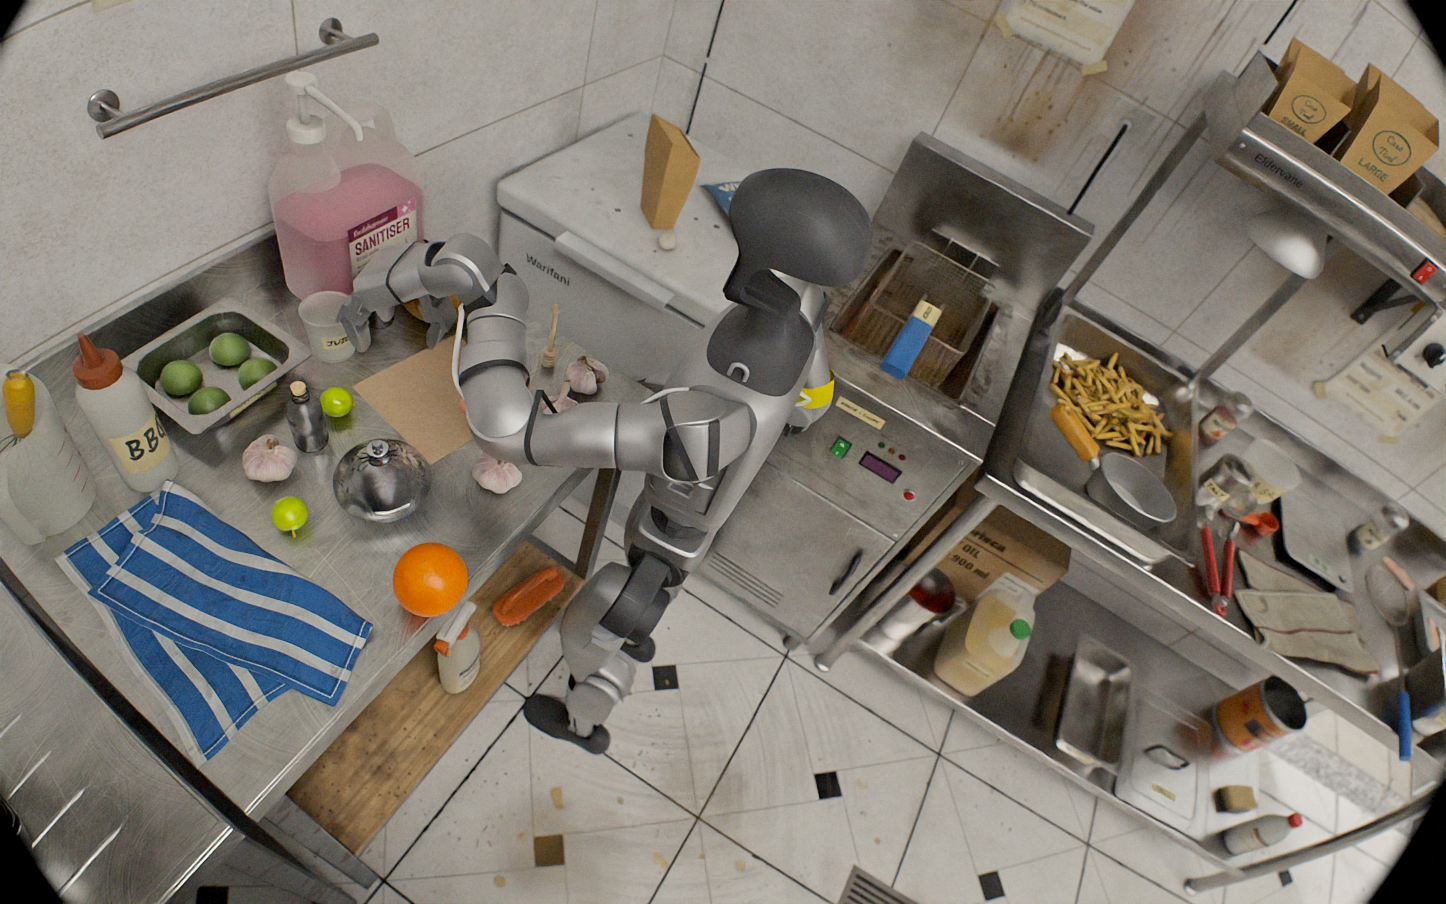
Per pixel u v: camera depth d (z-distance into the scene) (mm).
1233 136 827
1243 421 1417
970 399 1199
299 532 740
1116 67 1183
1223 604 1044
